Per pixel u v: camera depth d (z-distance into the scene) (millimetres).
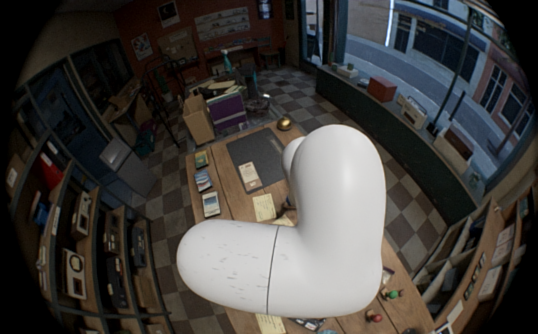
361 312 333
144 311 786
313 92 2954
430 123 1300
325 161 104
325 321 338
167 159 2180
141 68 2687
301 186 113
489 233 347
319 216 95
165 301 995
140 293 791
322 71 2479
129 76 2626
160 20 2120
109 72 2101
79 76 848
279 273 86
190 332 814
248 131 908
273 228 120
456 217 987
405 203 1439
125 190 1874
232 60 3701
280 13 3139
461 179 916
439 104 2743
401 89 3102
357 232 84
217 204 628
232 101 835
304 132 2253
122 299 559
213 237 106
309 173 109
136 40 2134
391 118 1651
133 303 611
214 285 85
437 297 476
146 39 2263
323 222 92
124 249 888
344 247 83
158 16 2021
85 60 1538
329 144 109
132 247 1114
